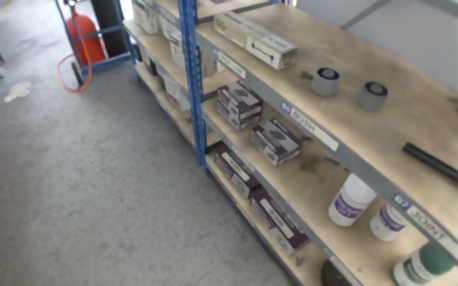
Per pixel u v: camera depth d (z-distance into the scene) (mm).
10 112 1898
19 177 1470
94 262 1143
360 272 651
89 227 1266
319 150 955
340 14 930
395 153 486
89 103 1959
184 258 1168
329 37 831
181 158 1581
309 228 751
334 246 705
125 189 1427
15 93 2037
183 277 1109
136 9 1651
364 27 869
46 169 1517
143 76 1965
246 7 1027
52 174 1492
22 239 1201
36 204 1346
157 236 1241
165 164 1549
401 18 746
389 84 648
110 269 1124
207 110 1116
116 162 1560
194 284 1088
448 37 649
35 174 1489
